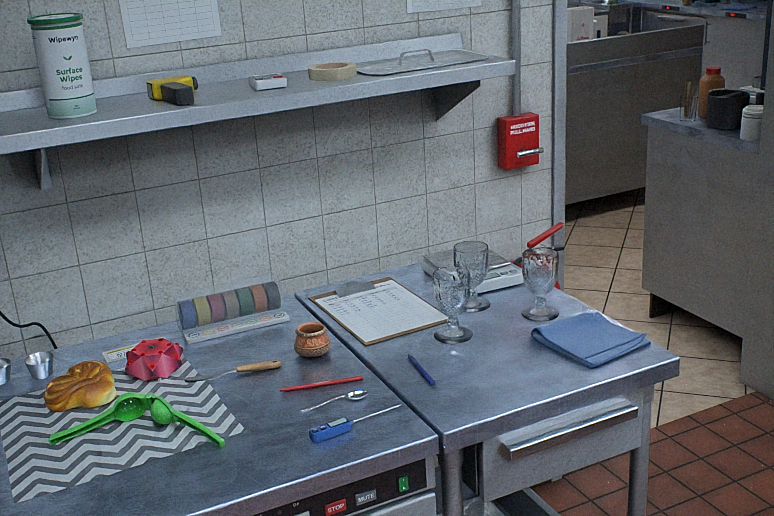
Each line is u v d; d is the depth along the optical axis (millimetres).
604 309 4249
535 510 2390
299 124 2284
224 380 1933
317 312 2225
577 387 1822
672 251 3913
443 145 2484
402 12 2314
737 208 3529
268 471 1615
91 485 1606
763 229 3303
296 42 2217
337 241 2431
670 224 3889
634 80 5241
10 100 1965
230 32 2140
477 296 2257
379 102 2362
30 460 1690
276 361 1973
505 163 2537
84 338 2209
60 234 2110
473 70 2155
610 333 2000
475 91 2477
